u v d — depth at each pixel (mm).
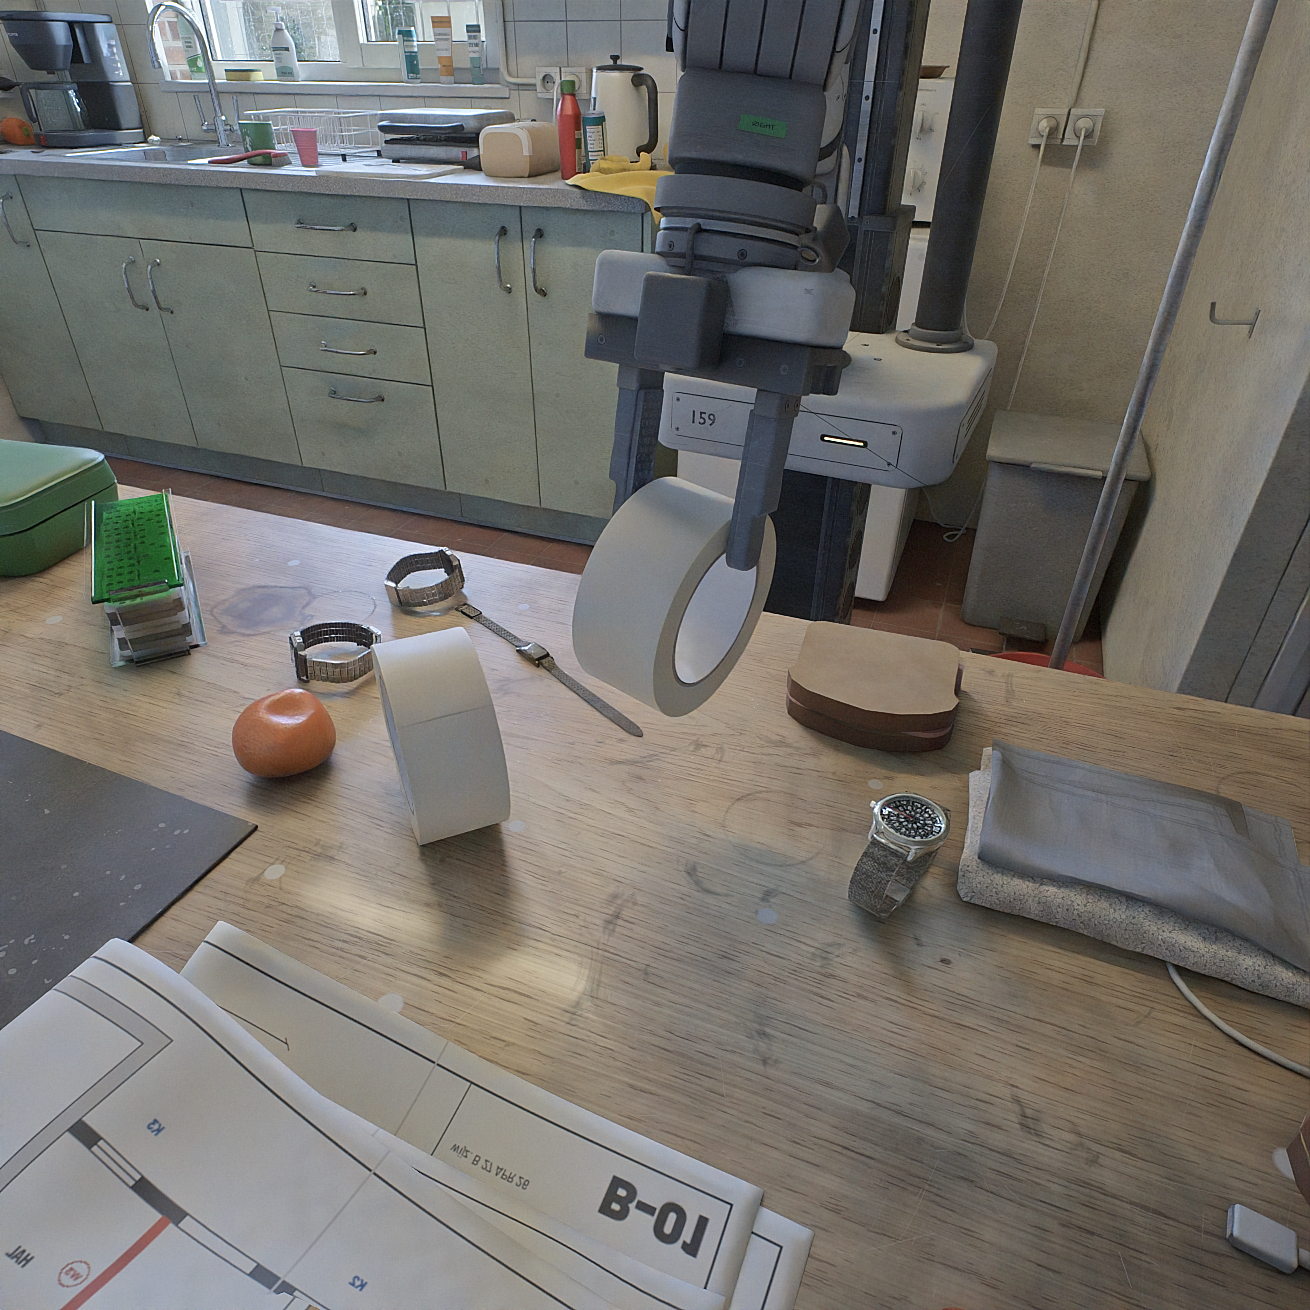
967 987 437
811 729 604
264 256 2330
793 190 359
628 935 461
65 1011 330
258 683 646
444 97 2521
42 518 767
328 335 2386
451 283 2174
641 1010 425
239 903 478
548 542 2519
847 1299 326
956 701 578
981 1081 396
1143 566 1819
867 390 903
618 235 1966
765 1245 341
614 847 513
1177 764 576
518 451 2357
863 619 2180
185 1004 341
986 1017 423
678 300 363
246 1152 313
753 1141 374
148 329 2607
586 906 477
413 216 2120
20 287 2706
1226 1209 352
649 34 2246
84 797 541
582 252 2015
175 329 2569
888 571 2120
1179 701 633
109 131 2758
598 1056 405
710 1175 361
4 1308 253
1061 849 484
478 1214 332
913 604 2241
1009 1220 349
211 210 2316
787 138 353
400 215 2130
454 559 744
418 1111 377
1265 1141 375
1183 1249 341
